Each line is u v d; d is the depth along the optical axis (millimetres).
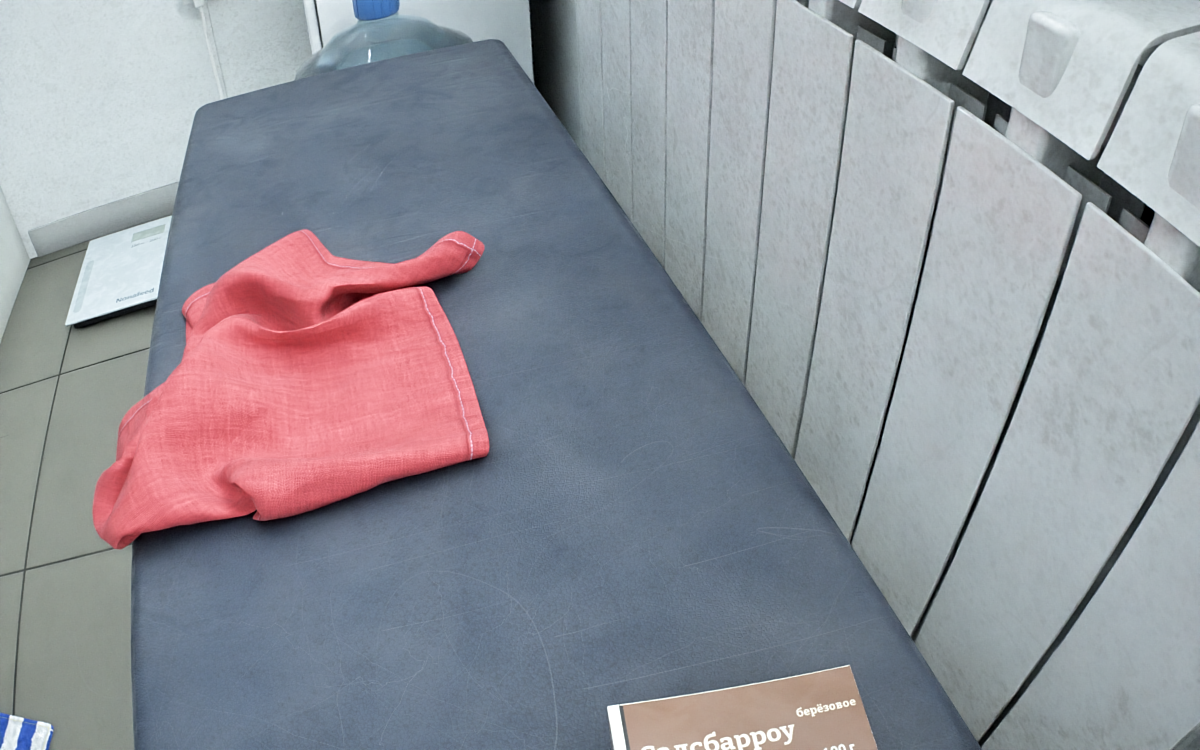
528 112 740
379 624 360
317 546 391
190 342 485
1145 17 251
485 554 391
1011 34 295
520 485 422
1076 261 289
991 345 352
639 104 706
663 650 353
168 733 309
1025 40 284
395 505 412
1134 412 276
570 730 325
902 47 358
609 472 429
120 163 1378
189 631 350
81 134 1305
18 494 953
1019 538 360
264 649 346
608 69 760
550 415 459
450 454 420
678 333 509
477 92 778
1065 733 345
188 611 358
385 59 865
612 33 723
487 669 345
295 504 391
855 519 522
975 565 400
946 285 374
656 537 399
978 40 311
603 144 837
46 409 1080
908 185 381
